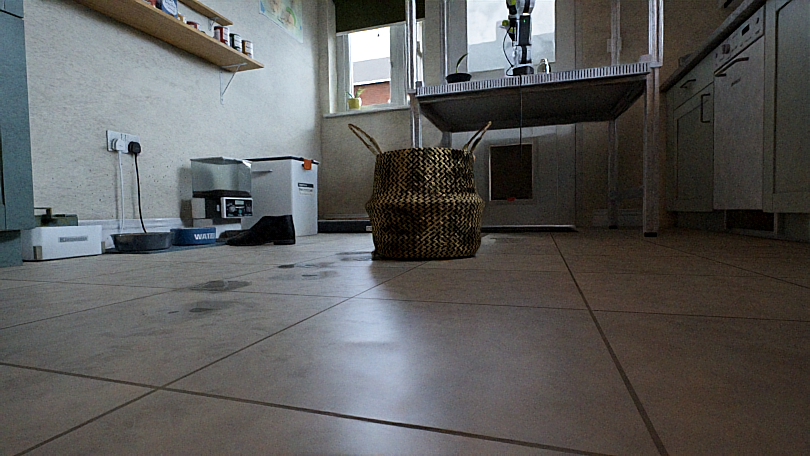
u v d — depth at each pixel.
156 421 0.255
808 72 1.249
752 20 1.549
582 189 2.786
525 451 0.216
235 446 0.226
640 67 1.702
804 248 1.184
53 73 1.519
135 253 1.418
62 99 1.548
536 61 2.858
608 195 2.560
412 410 0.263
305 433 0.238
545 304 0.549
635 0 2.639
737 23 1.647
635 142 2.674
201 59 2.190
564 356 0.354
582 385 0.295
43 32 1.490
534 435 0.231
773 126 1.424
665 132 2.618
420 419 0.251
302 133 3.126
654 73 1.722
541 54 2.846
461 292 0.641
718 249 1.202
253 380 0.316
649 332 0.417
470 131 2.789
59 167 1.537
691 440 0.223
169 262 1.140
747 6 1.513
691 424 0.240
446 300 0.586
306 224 2.405
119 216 1.756
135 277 0.868
